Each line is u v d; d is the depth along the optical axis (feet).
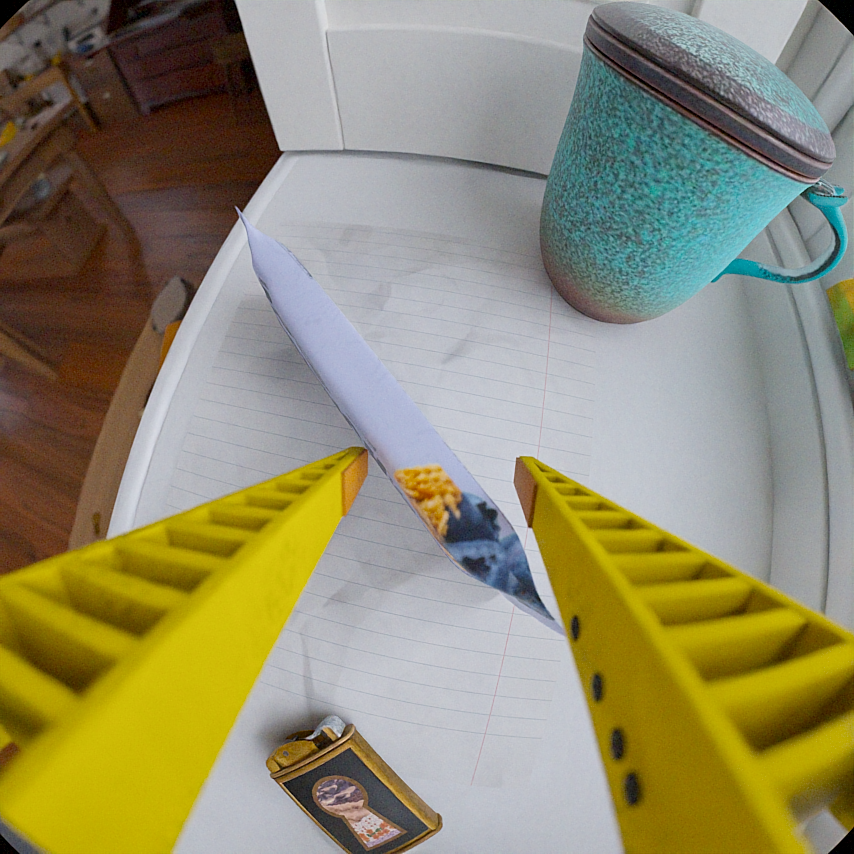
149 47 4.472
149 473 0.480
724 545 0.445
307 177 0.657
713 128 0.193
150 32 4.124
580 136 0.311
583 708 0.389
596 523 0.212
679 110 0.200
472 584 0.438
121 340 4.115
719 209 0.260
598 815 0.334
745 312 0.567
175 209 4.853
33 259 4.820
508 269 0.574
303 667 0.406
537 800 0.349
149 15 3.932
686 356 0.534
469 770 0.365
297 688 0.398
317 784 0.322
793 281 0.339
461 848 0.326
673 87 0.187
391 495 0.471
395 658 0.412
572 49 0.383
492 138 0.579
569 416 0.501
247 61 5.479
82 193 5.337
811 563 0.353
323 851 0.321
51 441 3.702
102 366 4.007
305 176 0.658
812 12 0.190
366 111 0.562
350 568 0.444
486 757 0.370
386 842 0.298
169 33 4.266
